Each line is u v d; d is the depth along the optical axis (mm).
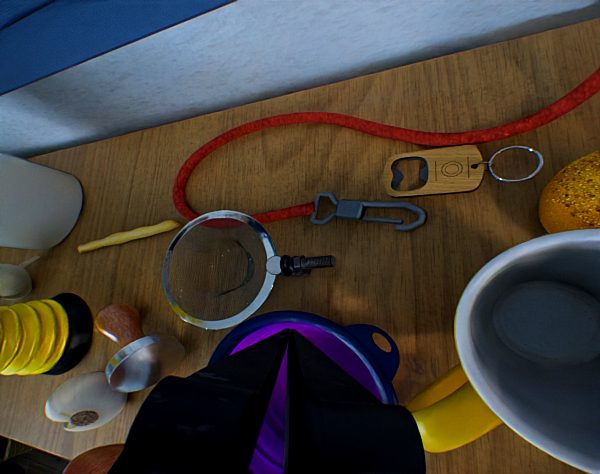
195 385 71
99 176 414
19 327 309
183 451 62
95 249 378
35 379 372
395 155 256
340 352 239
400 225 240
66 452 328
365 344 192
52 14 97
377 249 250
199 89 347
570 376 173
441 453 204
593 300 185
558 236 116
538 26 257
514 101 235
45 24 101
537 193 216
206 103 373
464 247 226
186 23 261
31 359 315
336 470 62
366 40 275
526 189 219
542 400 145
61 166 455
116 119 413
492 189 227
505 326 200
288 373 123
